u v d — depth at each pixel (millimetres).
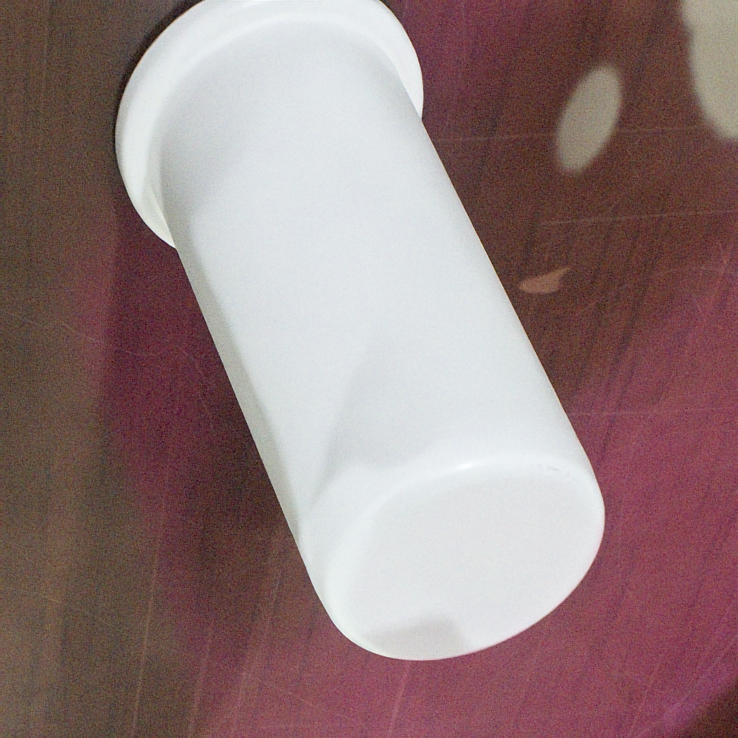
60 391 223
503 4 201
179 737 275
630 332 240
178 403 229
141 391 226
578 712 295
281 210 177
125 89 196
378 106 185
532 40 205
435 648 172
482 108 210
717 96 216
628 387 247
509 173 217
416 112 193
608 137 217
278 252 175
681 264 234
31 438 227
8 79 193
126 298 216
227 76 188
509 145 214
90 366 222
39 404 224
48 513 237
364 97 185
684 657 292
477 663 280
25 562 242
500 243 224
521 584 169
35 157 200
